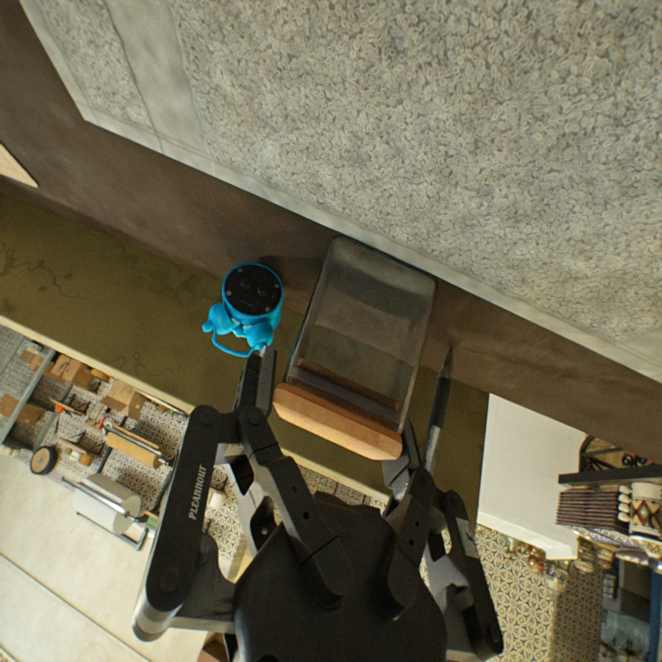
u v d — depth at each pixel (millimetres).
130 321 333
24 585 3250
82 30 131
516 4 79
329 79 111
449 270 164
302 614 104
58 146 214
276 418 321
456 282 169
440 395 216
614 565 5267
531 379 228
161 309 343
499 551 2852
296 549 114
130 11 117
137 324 333
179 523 101
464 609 141
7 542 3421
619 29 76
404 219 149
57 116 189
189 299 352
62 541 3356
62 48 142
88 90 156
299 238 198
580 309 152
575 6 76
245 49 113
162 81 137
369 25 94
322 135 130
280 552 112
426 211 141
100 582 3175
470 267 157
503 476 1627
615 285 134
